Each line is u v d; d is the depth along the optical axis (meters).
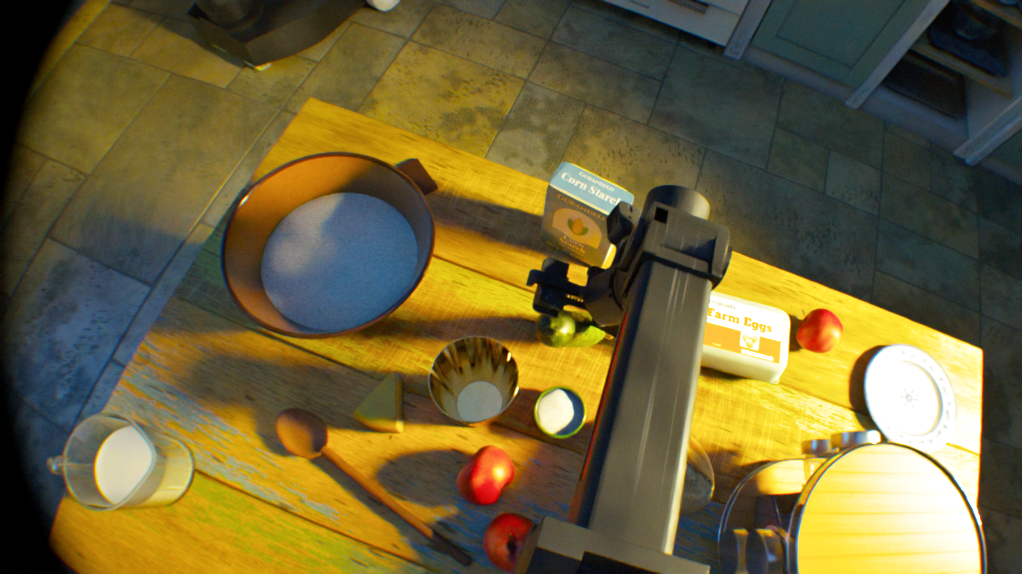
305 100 1.694
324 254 0.641
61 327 1.279
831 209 1.889
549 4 2.053
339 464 0.600
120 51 1.651
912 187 2.011
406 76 1.798
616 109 1.896
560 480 0.651
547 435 0.639
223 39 1.584
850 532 0.490
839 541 0.485
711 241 0.378
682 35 2.111
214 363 0.630
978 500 1.552
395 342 0.681
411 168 0.777
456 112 1.773
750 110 2.010
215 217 1.486
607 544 0.243
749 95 2.041
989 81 1.817
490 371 0.638
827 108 2.094
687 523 0.656
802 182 1.914
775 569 0.491
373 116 1.712
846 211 1.898
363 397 0.648
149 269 1.391
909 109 2.043
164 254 1.416
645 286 0.346
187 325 0.641
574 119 1.846
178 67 1.664
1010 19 1.581
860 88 2.020
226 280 0.557
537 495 0.640
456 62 1.858
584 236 0.703
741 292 0.799
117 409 0.585
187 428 0.595
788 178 1.909
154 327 0.631
